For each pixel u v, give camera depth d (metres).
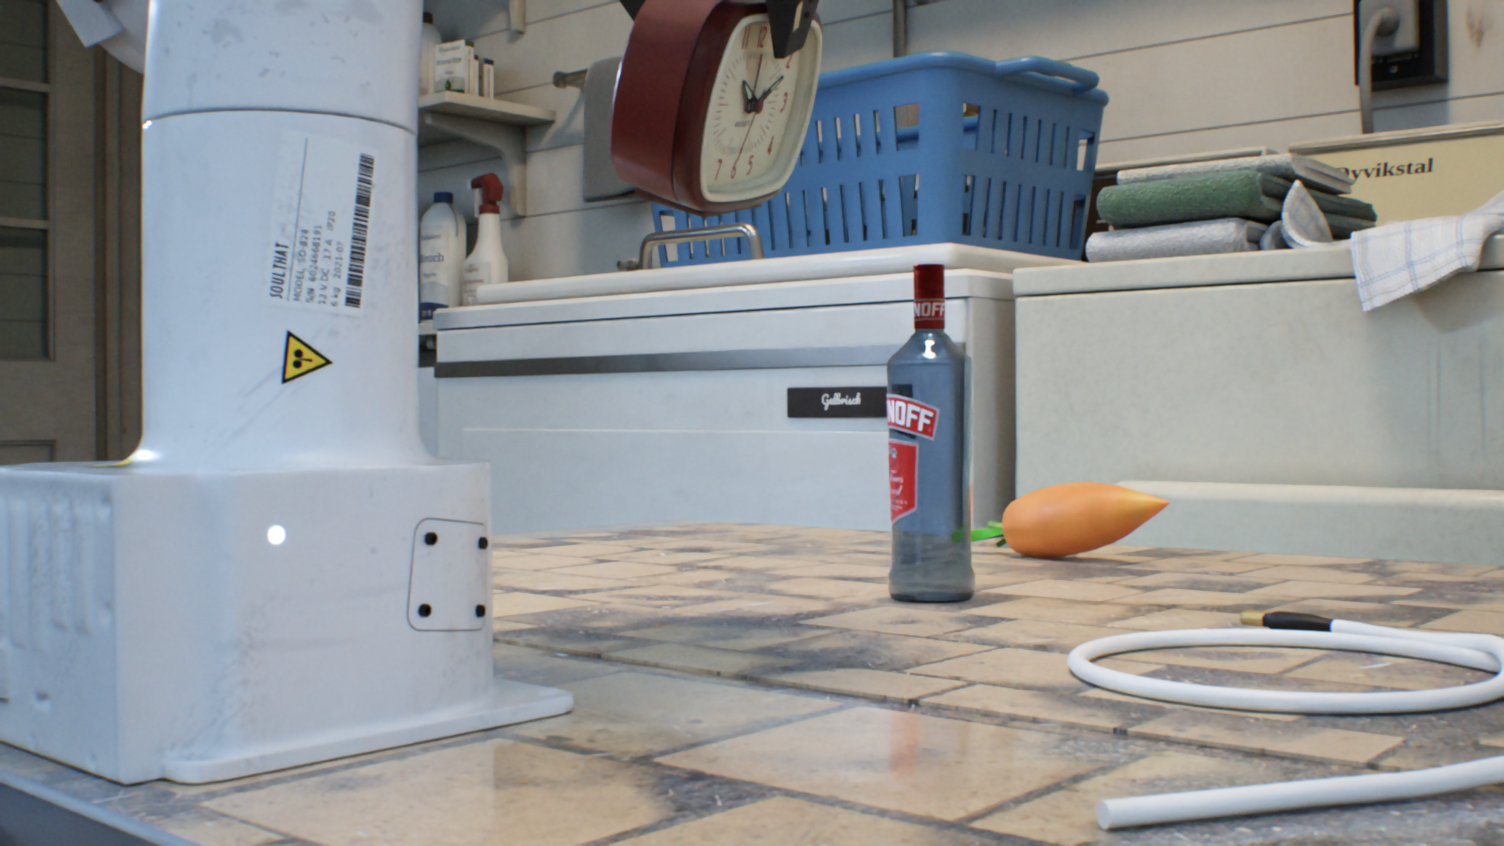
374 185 0.436
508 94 2.778
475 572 0.445
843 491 1.300
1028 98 1.534
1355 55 1.730
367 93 0.434
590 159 2.494
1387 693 0.437
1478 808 0.339
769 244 1.623
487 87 2.725
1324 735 0.411
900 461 0.703
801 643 0.583
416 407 0.460
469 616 0.441
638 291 1.505
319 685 0.397
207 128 0.419
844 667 0.529
